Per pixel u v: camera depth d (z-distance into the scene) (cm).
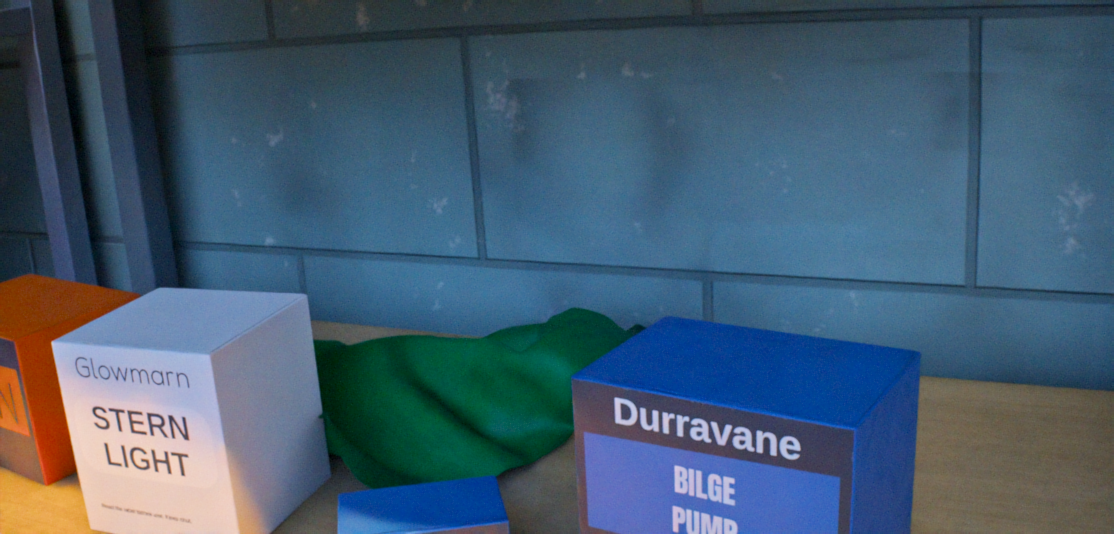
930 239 85.2
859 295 89.4
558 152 99.9
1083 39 75.4
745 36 88.5
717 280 95.5
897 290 87.7
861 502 51.1
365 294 115.3
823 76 86.2
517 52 99.2
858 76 84.7
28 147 136.0
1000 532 61.6
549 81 98.4
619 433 58.0
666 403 55.6
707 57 90.6
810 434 50.7
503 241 105.3
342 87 109.7
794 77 87.4
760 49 88.1
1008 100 79.4
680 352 60.8
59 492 80.0
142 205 118.6
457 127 104.4
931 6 80.4
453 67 102.9
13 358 78.9
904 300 87.6
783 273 92.3
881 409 52.0
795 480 51.8
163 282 122.0
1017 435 73.3
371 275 114.2
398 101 106.9
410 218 109.9
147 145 118.7
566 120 98.6
